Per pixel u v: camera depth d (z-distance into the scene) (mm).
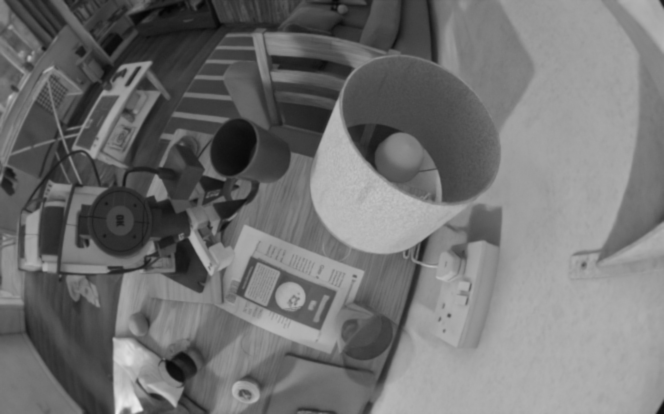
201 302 460
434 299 380
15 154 559
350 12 1129
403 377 354
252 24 1688
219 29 1749
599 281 74
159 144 1422
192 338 449
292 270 487
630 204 52
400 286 473
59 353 954
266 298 471
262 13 1493
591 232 97
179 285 469
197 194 263
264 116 1037
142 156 1406
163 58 1693
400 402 311
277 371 431
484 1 297
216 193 287
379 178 147
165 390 367
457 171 255
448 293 287
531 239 185
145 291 476
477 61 370
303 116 963
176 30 1733
